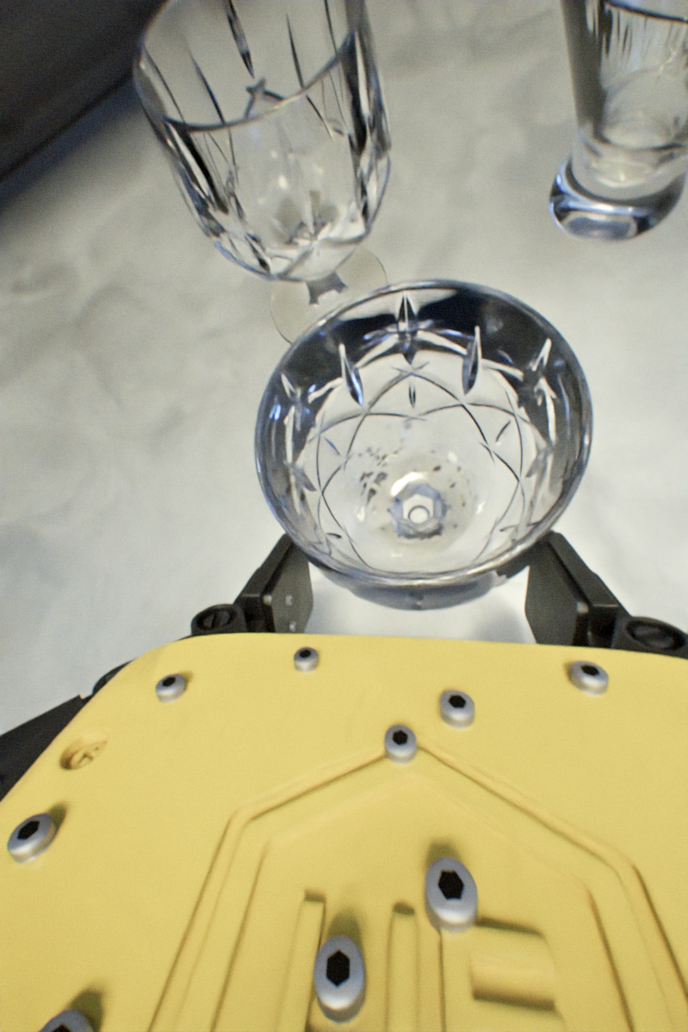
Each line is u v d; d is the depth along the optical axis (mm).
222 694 58
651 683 55
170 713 56
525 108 241
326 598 205
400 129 256
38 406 267
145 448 245
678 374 195
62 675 225
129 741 53
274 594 106
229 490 229
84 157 306
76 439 256
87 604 231
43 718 85
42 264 292
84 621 229
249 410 237
